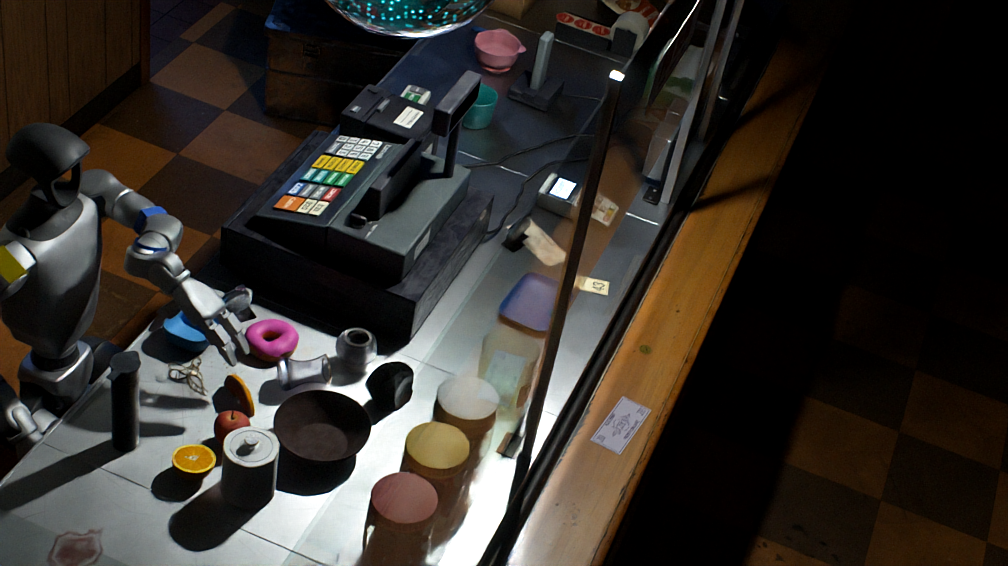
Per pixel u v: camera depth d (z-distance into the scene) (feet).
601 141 7.622
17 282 8.796
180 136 16.124
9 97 14.295
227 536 8.292
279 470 8.721
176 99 16.634
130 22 15.987
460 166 10.303
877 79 17.691
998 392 15.099
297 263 9.695
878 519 13.461
